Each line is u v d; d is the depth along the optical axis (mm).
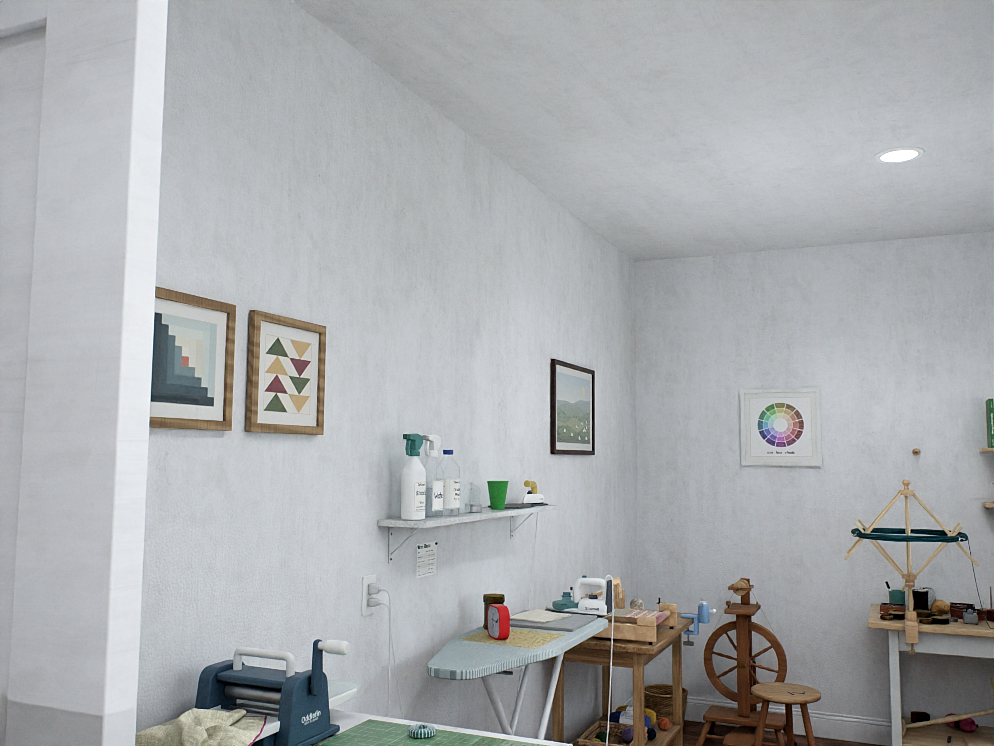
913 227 4693
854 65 2775
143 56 776
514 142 3474
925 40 2607
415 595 2908
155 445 1908
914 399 4835
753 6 2419
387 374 2792
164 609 1916
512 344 3718
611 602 3547
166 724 1754
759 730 4054
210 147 2093
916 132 3337
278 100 2334
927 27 2529
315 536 2420
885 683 4769
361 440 2644
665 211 4424
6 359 818
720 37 2598
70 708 731
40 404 778
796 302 5134
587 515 4542
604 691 4502
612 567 4908
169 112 1977
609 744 3829
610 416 4966
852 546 4473
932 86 2926
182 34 2022
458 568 3197
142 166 771
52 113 805
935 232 4792
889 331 4917
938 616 4270
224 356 2093
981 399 4703
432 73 2855
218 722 1742
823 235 4873
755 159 3650
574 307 4462
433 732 1908
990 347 4707
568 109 3142
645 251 5279
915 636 4153
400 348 2871
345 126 2620
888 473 4855
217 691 1894
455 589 3170
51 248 790
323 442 2468
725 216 4507
